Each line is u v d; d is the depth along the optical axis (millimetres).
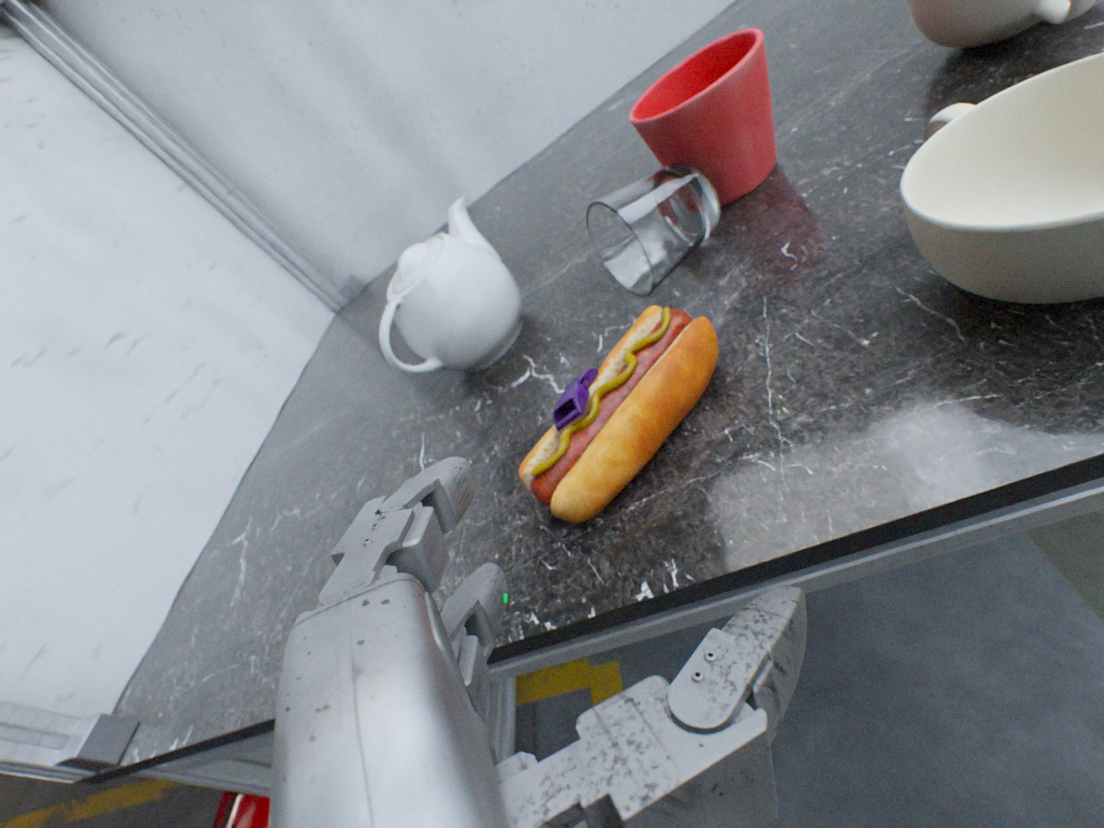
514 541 322
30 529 528
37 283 631
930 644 782
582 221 590
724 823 99
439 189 968
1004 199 243
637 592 248
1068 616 713
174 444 690
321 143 906
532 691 1135
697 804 95
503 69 832
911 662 782
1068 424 187
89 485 583
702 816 96
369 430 577
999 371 212
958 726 709
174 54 810
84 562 553
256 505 642
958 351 228
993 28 323
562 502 267
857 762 748
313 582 439
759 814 103
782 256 341
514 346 493
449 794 83
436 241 460
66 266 673
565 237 590
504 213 805
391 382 631
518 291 490
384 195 969
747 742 96
